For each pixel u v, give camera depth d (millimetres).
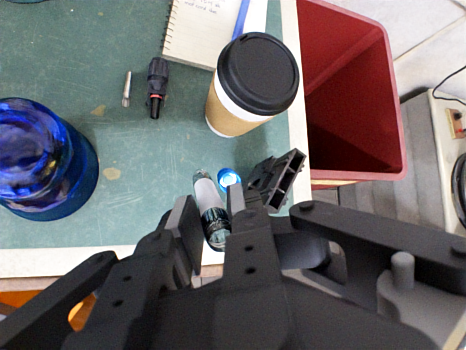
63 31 241
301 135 348
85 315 663
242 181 304
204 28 298
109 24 261
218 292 64
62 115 235
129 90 259
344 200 1434
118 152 254
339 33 554
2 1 218
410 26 714
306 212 91
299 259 95
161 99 269
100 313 54
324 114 710
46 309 66
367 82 583
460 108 1061
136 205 255
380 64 551
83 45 249
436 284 60
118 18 266
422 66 919
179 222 105
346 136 641
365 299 80
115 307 55
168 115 278
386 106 541
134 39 271
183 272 98
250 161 311
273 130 328
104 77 255
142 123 266
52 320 67
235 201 114
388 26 715
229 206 111
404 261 60
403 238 68
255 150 315
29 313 65
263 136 322
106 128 251
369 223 78
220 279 71
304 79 723
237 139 308
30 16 228
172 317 59
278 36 349
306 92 775
